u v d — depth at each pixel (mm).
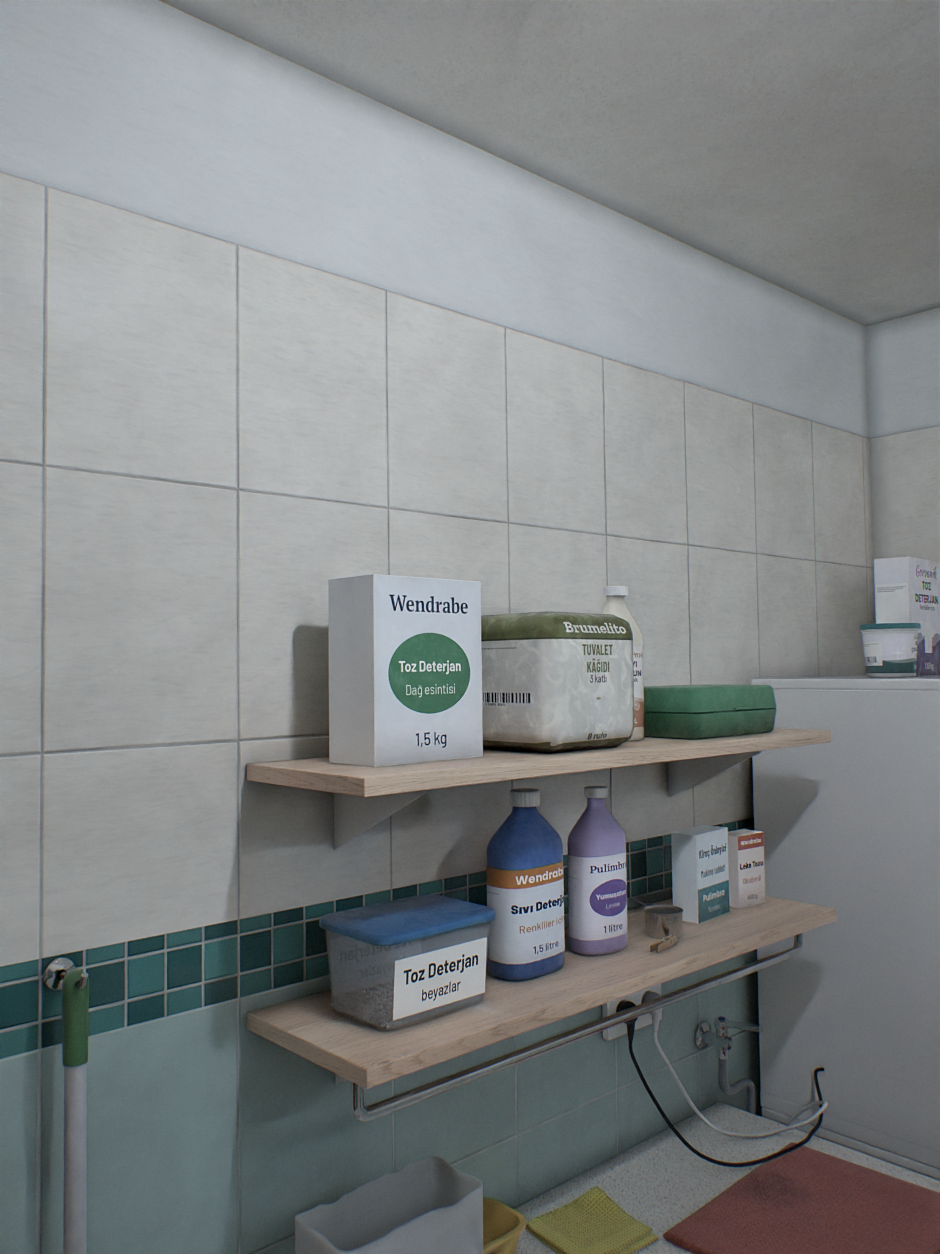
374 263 1509
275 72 1405
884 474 2522
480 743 1377
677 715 1656
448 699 1339
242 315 1345
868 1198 1605
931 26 1362
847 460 2464
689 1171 1716
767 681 2044
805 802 1976
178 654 1263
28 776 1135
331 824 1406
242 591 1327
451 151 1625
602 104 1541
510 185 1714
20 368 1148
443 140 1614
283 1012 1300
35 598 1148
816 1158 1733
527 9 1316
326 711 1408
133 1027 1204
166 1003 1233
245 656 1326
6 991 1110
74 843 1166
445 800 1549
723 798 2049
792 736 1741
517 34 1368
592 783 1780
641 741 1617
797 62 1440
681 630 1977
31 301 1159
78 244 1199
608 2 1304
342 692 1297
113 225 1229
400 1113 1466
